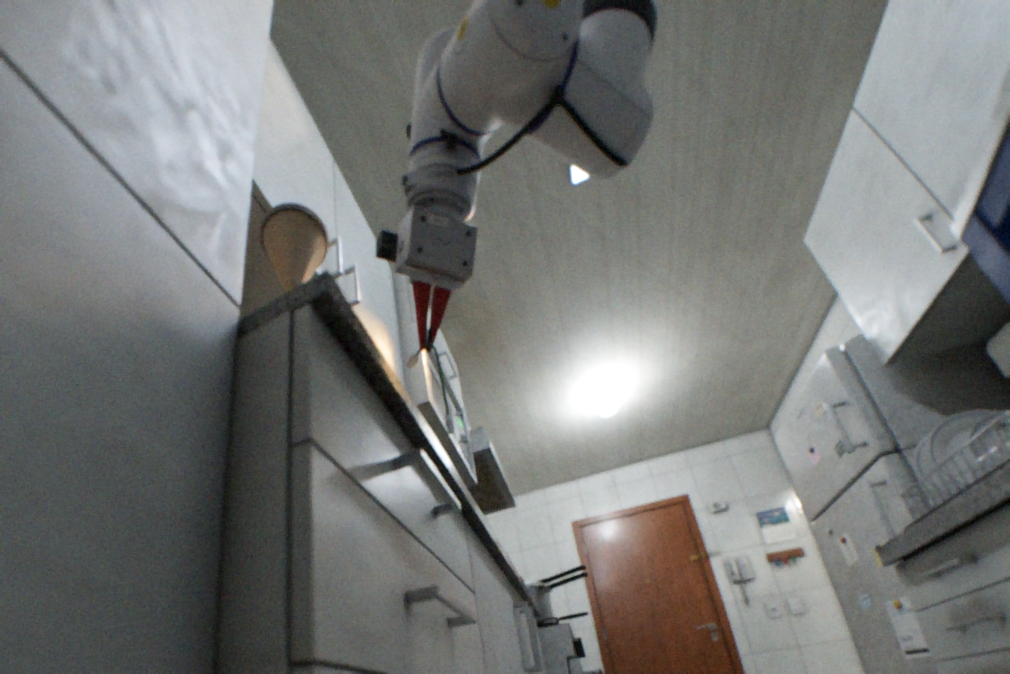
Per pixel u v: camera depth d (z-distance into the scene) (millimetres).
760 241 1874
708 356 2560
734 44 1229
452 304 2157
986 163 245
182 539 287
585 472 3781
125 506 252
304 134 990
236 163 442
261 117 789
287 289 592
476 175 528
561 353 2503
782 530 3068
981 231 271
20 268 214
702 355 2552
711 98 1371
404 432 530
